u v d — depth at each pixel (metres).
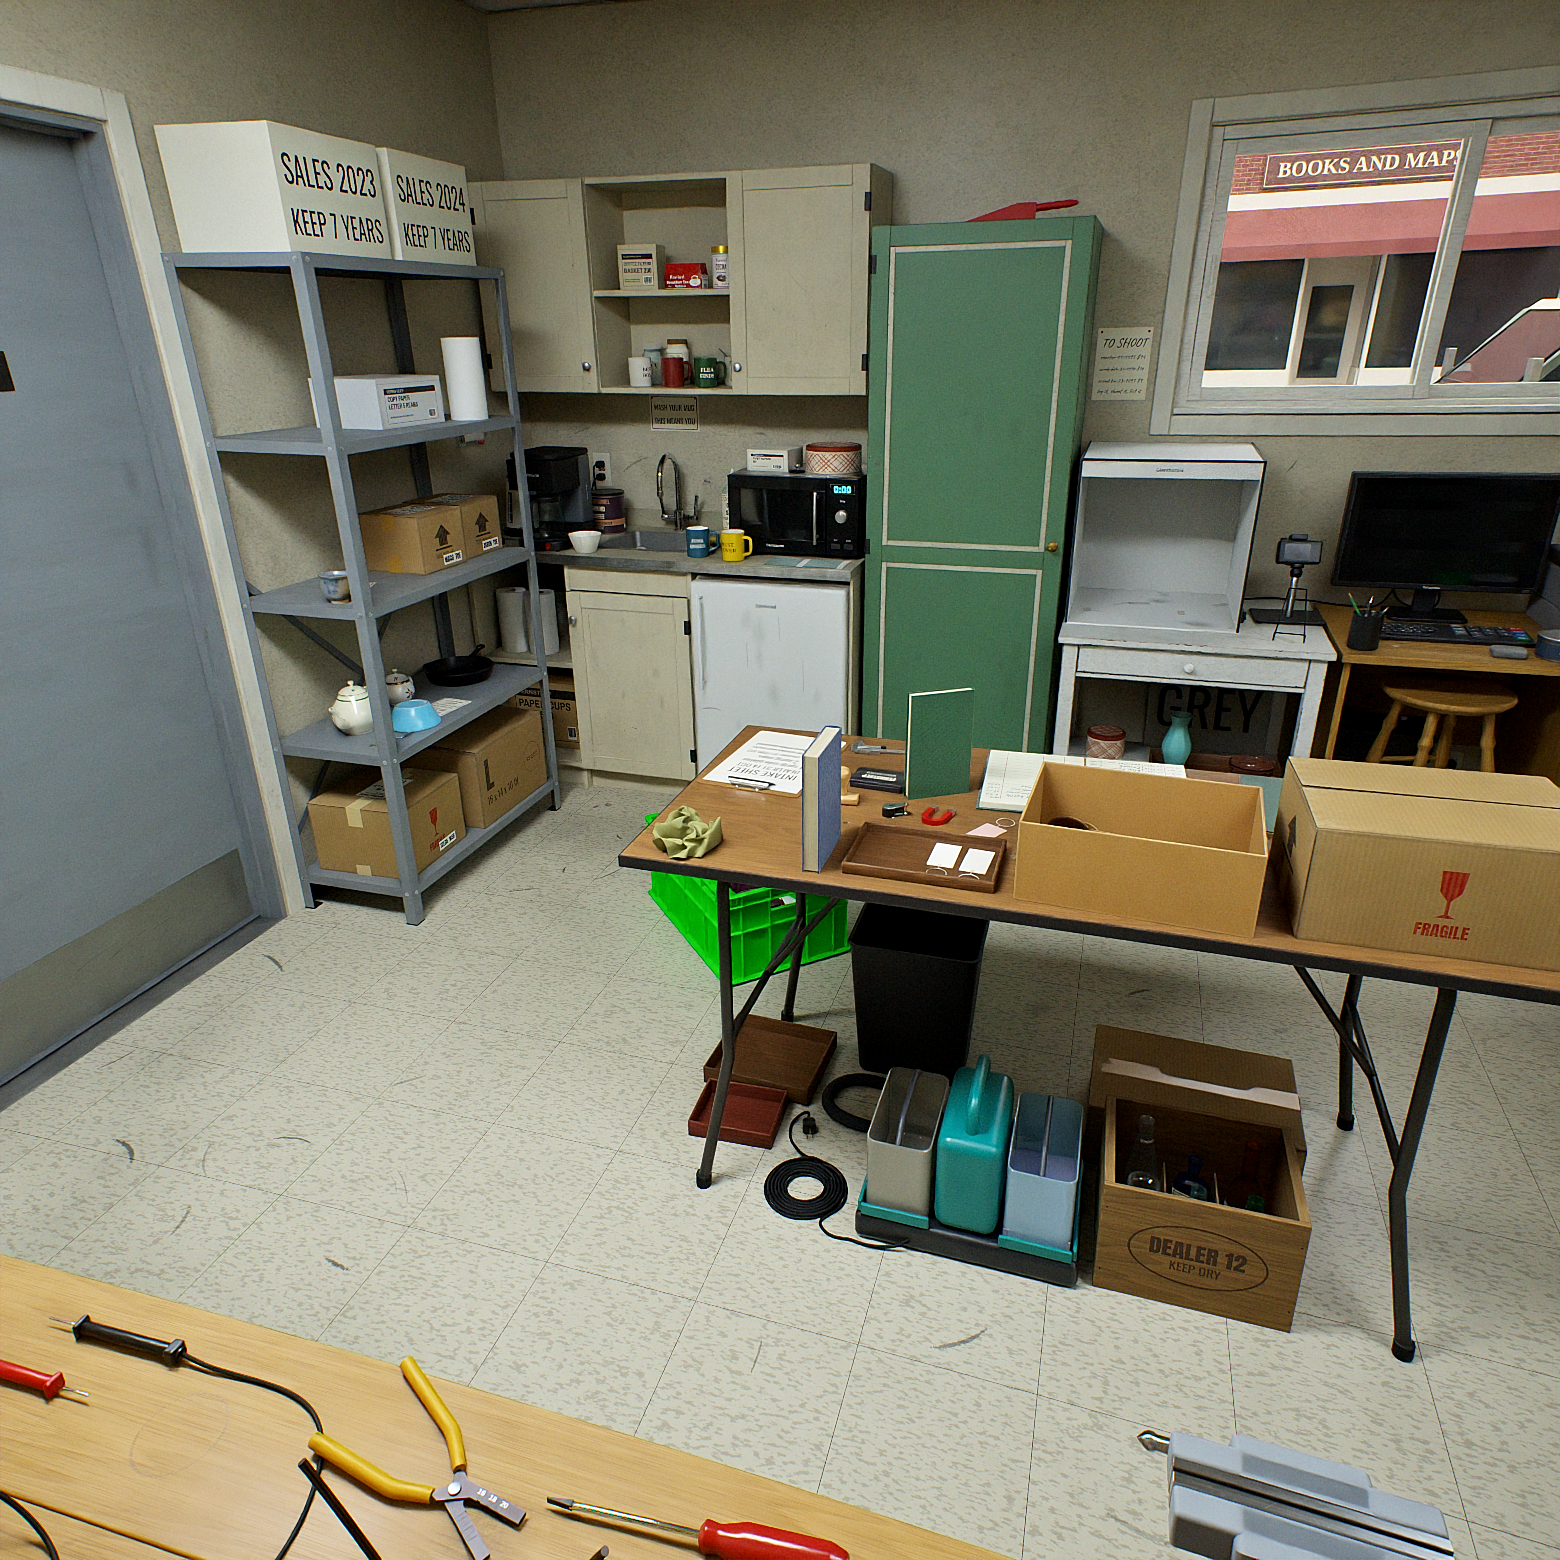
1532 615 3.393
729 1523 0.724
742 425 4.015
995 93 3.391
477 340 3.240
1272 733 3.780
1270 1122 2.186
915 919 2.580
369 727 3.177
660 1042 2.677
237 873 3.164
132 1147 2.377
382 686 2.941
